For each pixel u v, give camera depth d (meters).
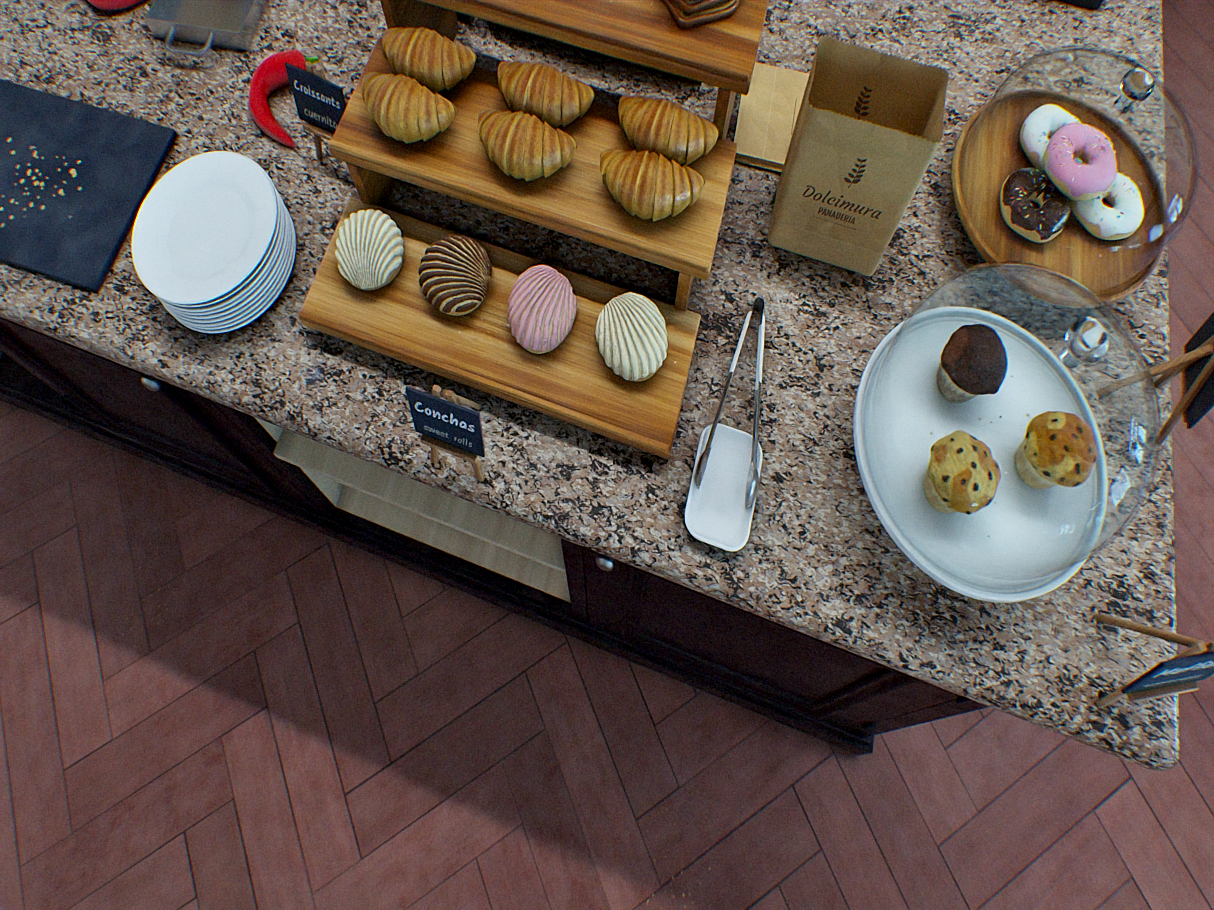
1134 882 1.519
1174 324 1.957
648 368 0.832
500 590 1.645
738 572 0.817
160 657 1.712
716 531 0.825
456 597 1.746
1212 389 0.764
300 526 1.813
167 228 0.910
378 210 0.907
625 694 1.664
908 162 0.783
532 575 1.638
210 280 0.878
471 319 0.892
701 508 0.834
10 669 1.709
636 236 0.832
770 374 0.899
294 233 0.962
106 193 0.999
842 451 0.863
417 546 1.666
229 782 1.617
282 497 1.729
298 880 1.550
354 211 0.950
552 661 1.692
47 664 1.711
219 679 1.693
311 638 1.720
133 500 1.845
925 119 0.836
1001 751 1.609
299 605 1.747
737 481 0.844
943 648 0.785
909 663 0.788
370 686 1.681
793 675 1.317
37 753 1.645
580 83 0.855
